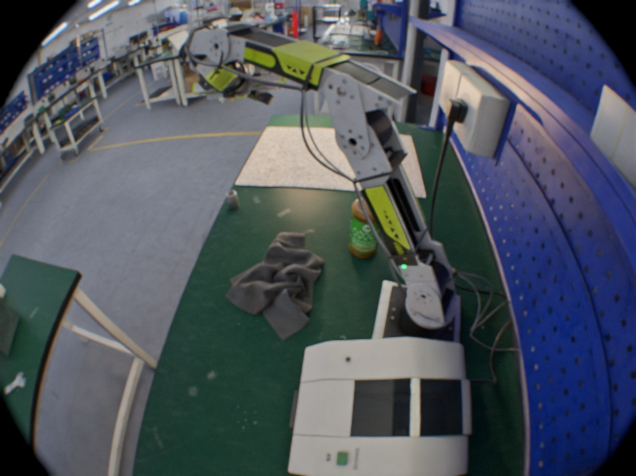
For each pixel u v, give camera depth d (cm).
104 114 380.9
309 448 33.1
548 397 34.4
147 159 252.7
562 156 36.0
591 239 30.2
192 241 180.9
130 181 229.6
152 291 155.8
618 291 23.1
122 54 461.6
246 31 33.0
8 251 175.5
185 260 170.9
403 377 35.7
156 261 170.2
